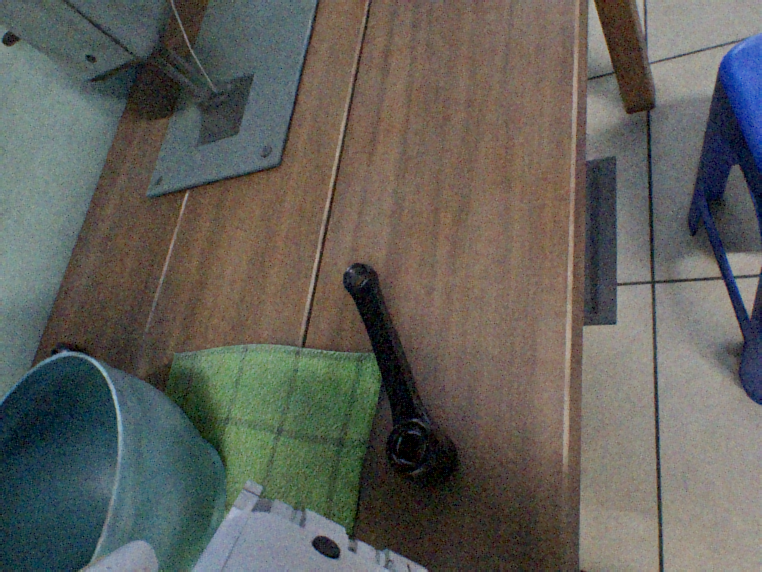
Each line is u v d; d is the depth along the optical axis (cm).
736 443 85.7
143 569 12.7
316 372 36.3
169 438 30.8
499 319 31.1
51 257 60.5
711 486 85.4
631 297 102.1
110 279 54.8
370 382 33.7
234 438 38.1
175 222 52.4
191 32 65.6
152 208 55.5
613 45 99.7
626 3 91.3
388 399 33.0
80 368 34.7
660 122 111.7
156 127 61.5
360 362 34.6
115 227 58.1
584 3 38.1
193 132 55.3
